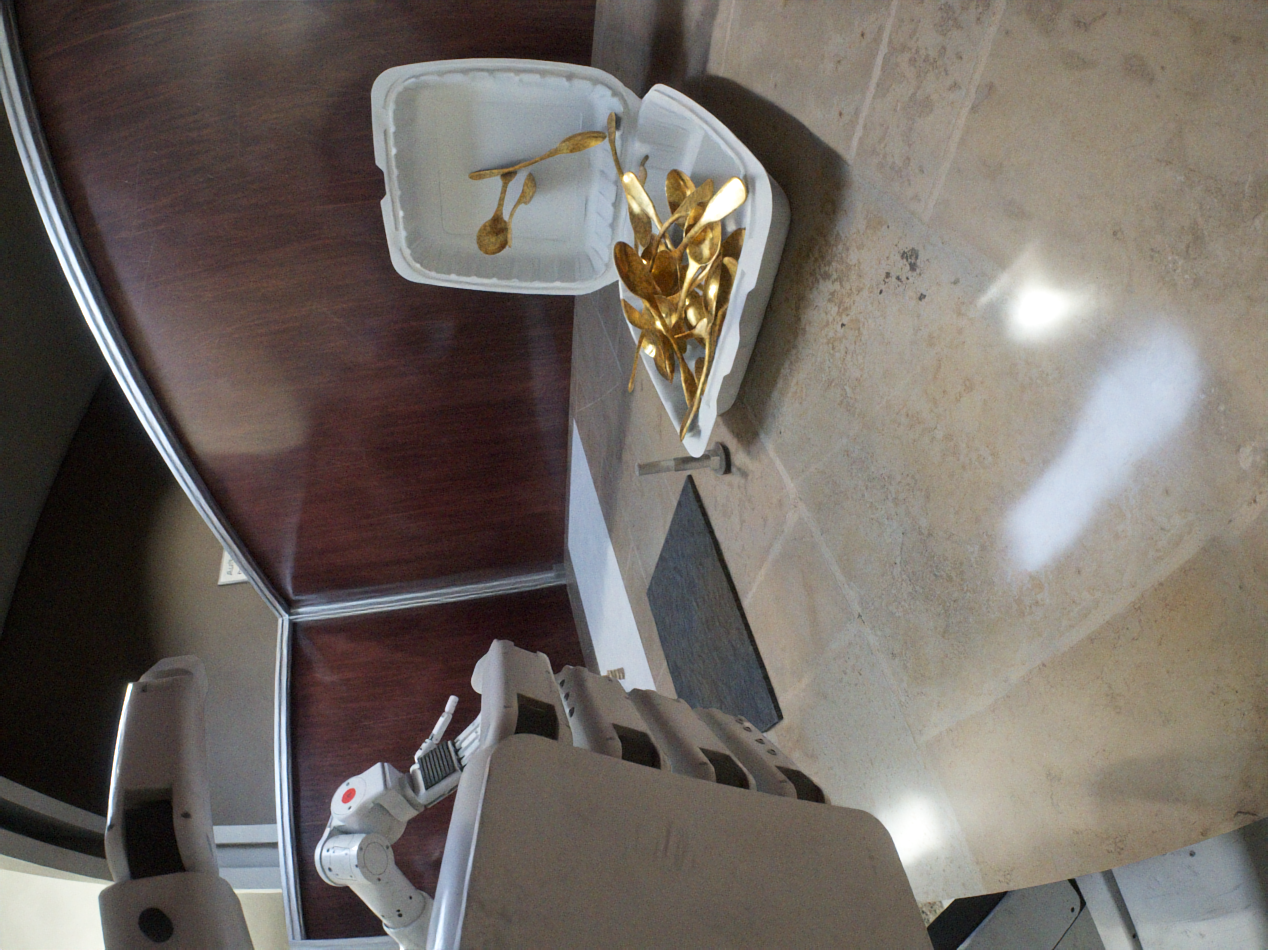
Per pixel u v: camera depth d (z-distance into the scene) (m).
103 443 1.609
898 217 0.201
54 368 1.485
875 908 0.073
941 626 0.211
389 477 1.031
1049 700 0.156
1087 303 0.129
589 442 0.882
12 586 1.171
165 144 0.482
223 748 1.075
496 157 0.423
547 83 0.368
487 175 0.427
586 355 0.819
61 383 1.532
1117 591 0.130
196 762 0.067
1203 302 0.093
